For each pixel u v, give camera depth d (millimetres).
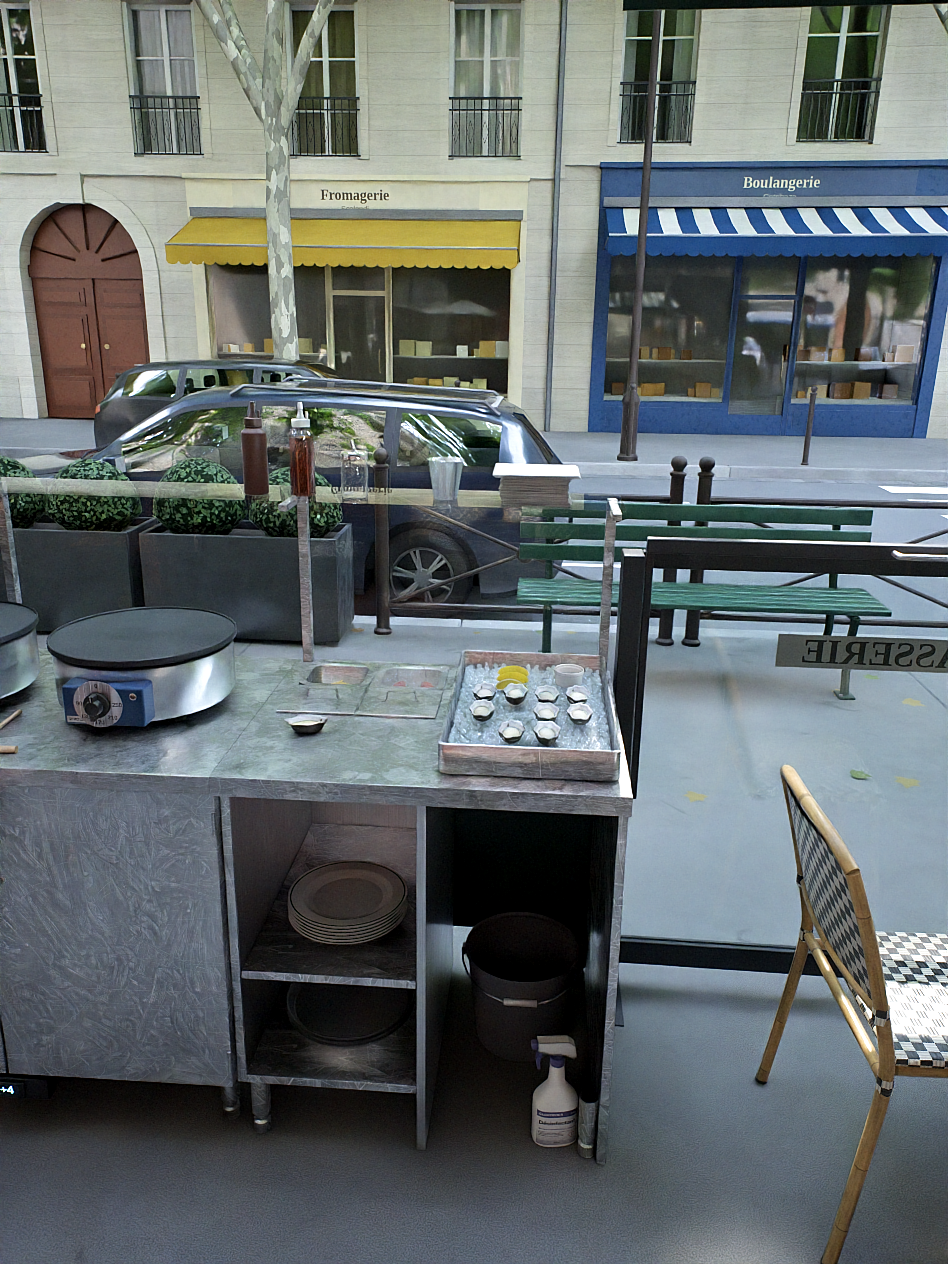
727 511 4920
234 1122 2155
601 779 1803
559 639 5530
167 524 5307
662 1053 2376
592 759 1792
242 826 1959
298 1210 1947
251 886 2041
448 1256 1857
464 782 1796
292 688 2231
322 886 2204
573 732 2007
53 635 2105
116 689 1927
